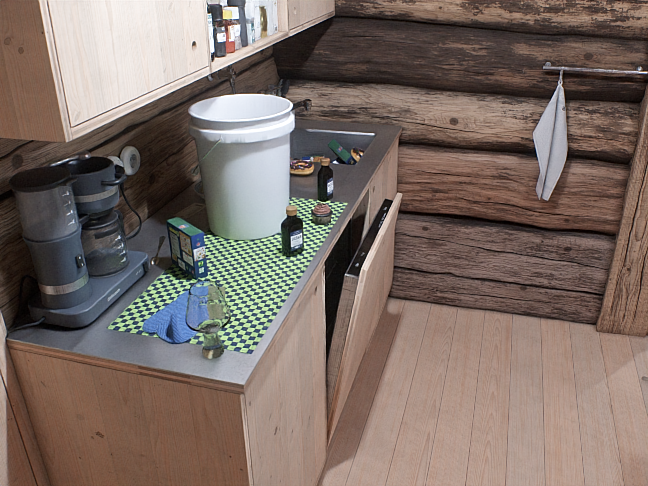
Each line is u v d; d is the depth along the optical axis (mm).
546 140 2596
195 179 2283
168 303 1529
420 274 3142
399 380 2662
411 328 3006
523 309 3067
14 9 1026
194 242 1581
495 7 2525
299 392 1703
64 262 1387
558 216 2826
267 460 1493
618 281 2816
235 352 1349
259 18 1971
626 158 2668
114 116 1248
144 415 1383
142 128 1905
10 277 1433
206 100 1852
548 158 2630
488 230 2938
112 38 1210
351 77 2862
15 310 1461
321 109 2946
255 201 1773
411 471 2211
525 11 2498
